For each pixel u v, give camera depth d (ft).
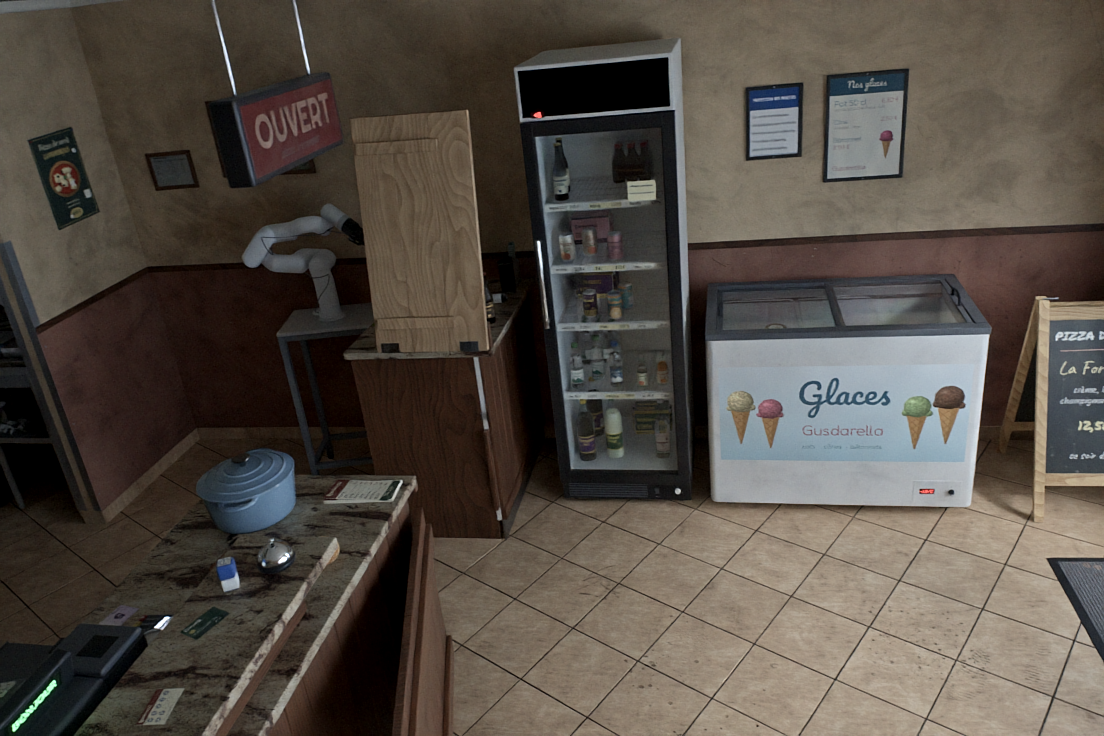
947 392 11.234
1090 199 12.007
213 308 15.334
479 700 9.850
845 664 9.799
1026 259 12.491
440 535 12.779
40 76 12.914
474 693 9.953
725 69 12.164
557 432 12.633
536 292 14.080
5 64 12.282
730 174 12.745
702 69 12.218
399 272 11.225
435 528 12.741
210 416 16.343
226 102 5.513
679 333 11.633
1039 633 9.898
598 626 10.738
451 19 12.556
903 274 12.896
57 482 15.606
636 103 10.497
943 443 11.536
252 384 15.866
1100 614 10.025
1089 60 11.308
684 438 12.289
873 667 9.706
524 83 10.640
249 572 6.327
